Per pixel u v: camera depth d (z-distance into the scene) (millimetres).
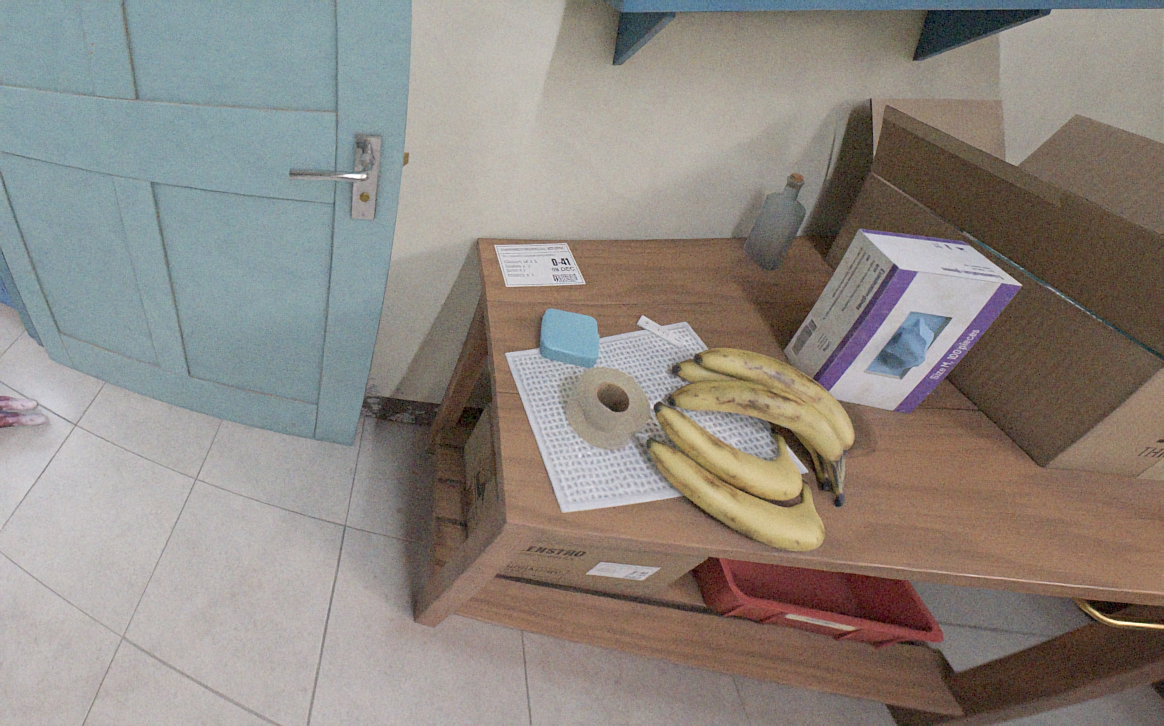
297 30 664
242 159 746
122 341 1053
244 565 616
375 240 692
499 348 476
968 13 235
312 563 601
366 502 714
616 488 252
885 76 330
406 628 444
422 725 302
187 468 870
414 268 787
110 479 843
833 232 391
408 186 755
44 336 1196
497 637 389
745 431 239
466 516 551
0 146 982
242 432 964
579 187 615
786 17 404
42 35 850
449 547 505
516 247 652
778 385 235
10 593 551
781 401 218
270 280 806
